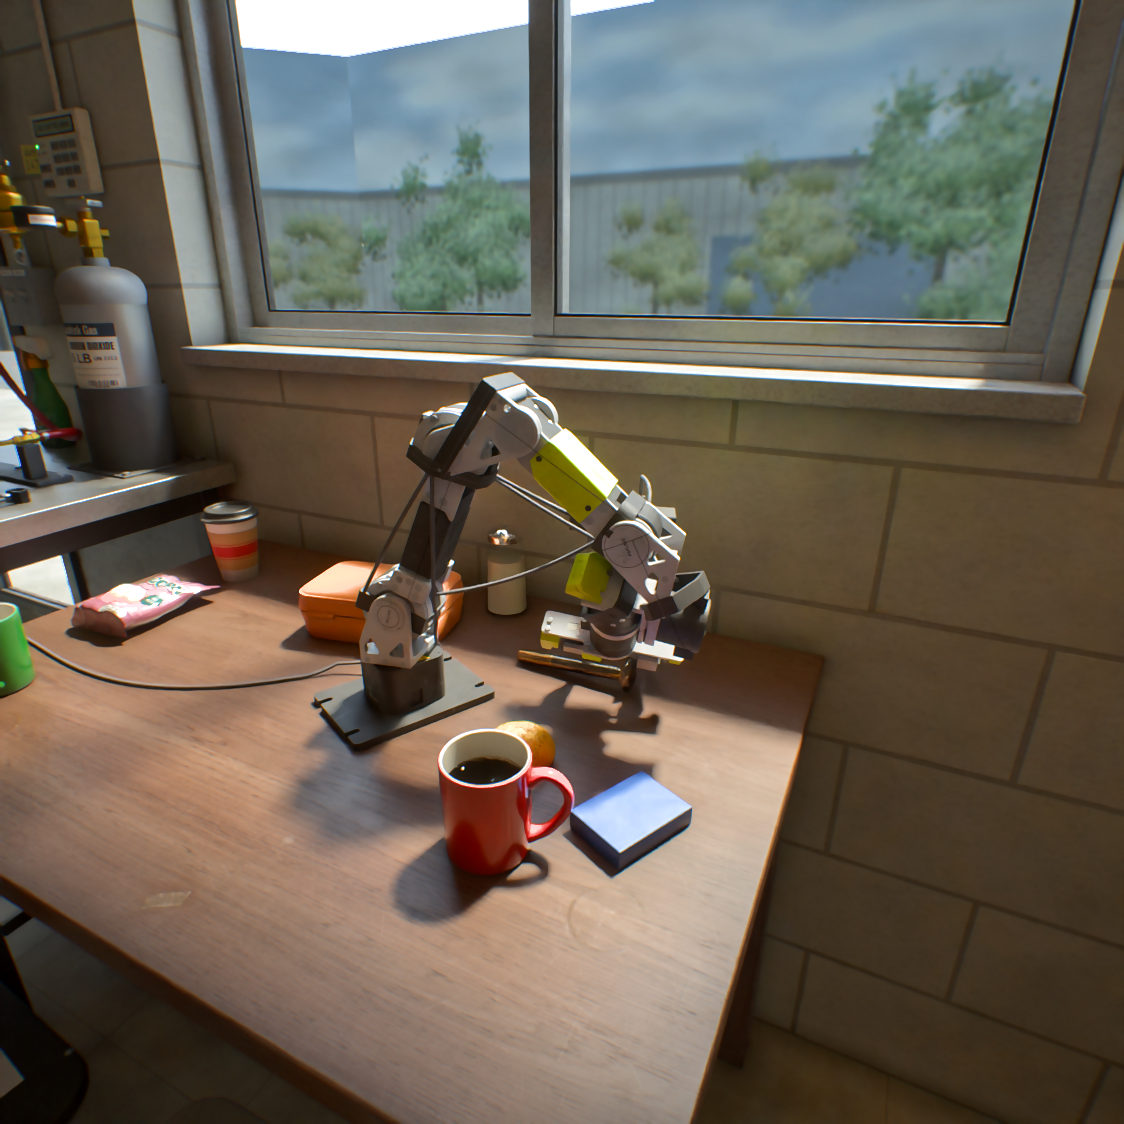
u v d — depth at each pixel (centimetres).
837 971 113.1
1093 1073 99.0
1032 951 97.2
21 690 86.2
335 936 53.4
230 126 127.6
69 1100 69.6
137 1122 108.5
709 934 53.6
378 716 79.4
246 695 85.2
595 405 99.9
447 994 49.0
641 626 69.8
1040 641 84.0
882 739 97.0
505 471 110.3
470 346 115.5
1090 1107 101.0
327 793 68.7
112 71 119.5
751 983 109.1
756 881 58.5
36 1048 74.4
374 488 123.8
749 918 55.1
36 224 104.3
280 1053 45.3
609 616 69.5
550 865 60.1
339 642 98.1
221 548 115.2
